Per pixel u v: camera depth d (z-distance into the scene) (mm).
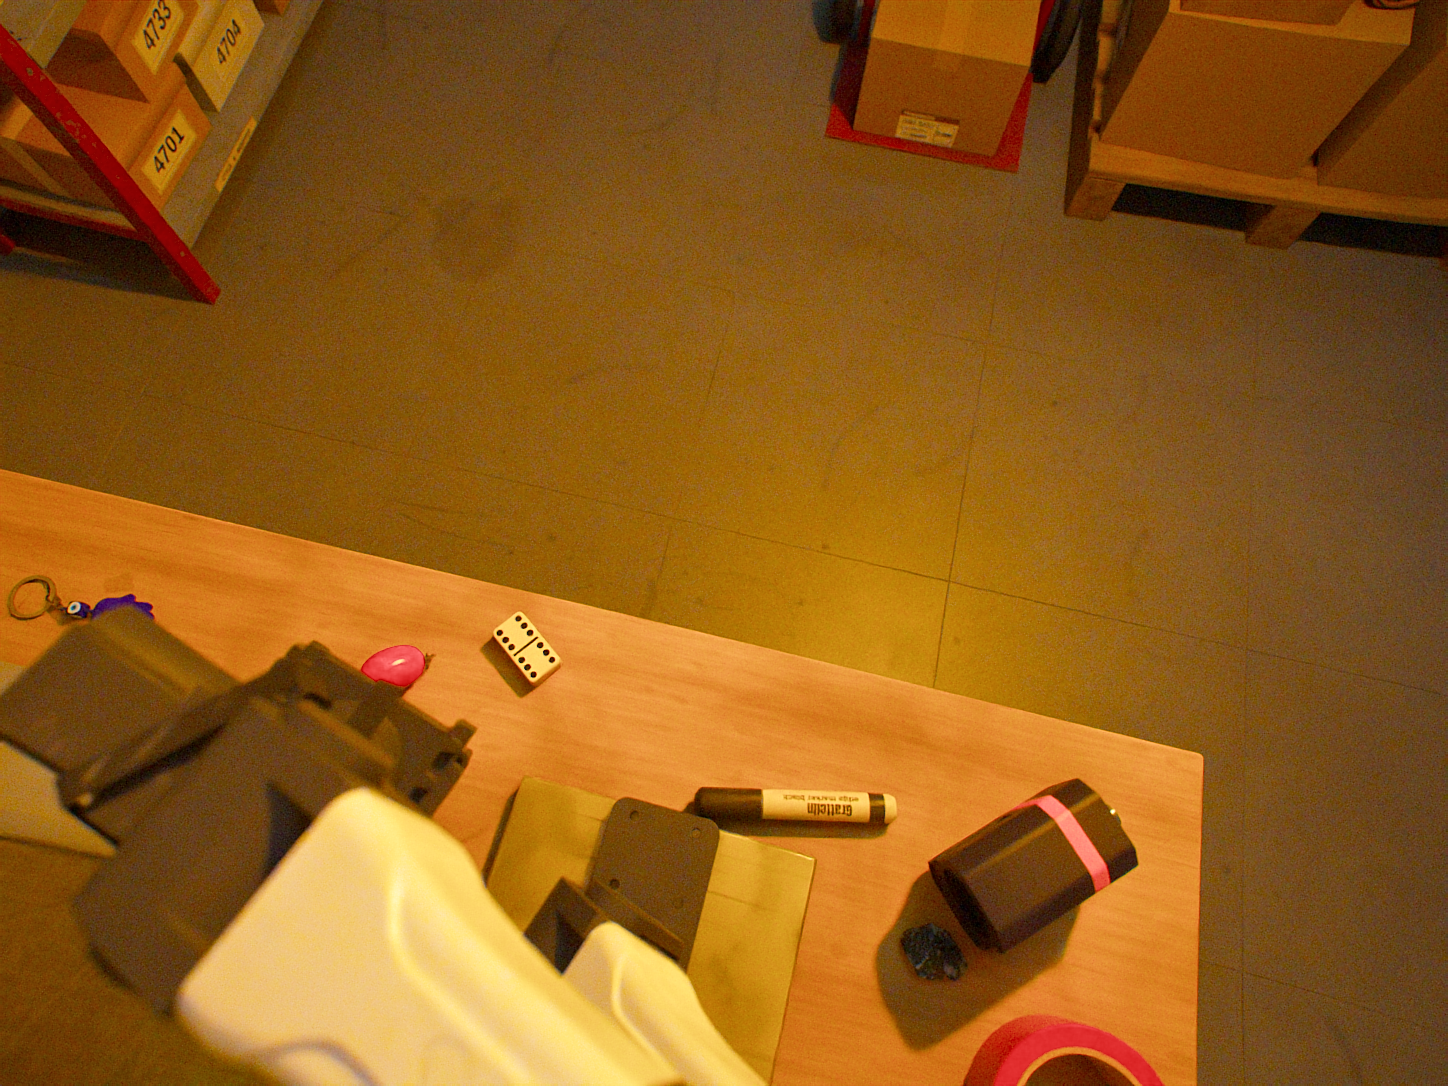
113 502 662
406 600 640
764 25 2055
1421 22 1587
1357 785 1480
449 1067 206
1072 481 1665
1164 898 581
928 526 1627
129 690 302
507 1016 210
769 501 1638
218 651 624
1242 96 1637
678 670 626
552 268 1810
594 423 1688
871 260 1834
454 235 1832
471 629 633
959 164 1925
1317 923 1405
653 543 1603
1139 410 1721
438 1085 205
